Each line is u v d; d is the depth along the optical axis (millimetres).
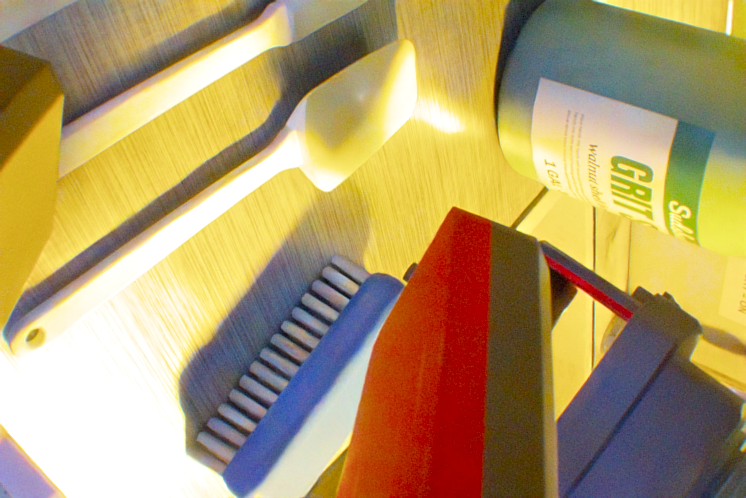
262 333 466
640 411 339
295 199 446
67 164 319
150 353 404
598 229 811
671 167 489
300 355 463
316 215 465
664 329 342
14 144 56
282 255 455
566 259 383
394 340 70
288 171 434
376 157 488
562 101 525
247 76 387
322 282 484
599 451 341
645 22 520
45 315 337
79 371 372
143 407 413
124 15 323
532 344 56
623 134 503
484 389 52
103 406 391
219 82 375
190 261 403
